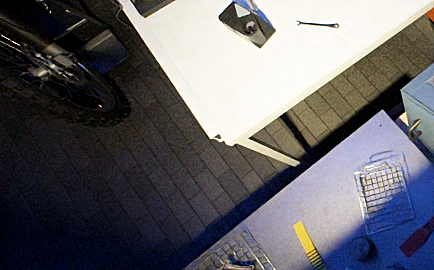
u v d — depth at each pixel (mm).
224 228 1687
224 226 1690
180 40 969
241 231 833
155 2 985
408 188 874
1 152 1782
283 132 1828
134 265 1635
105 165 1768
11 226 1679
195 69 945
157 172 1761
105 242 1662
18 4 1883
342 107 1872
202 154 1790
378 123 922
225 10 930
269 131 1829
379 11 1003
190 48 962
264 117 907
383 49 1974
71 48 1956
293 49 965
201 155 1788
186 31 978
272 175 1763
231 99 921
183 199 1724
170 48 962
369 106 1874
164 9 997
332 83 1911
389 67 1942
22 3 1896
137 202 1718
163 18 989
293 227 844
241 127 899
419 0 1014
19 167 1761
